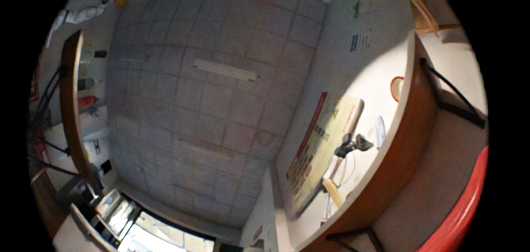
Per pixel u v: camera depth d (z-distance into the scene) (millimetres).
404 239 197
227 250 2484
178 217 3383
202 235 3370
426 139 244
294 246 1019
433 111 198
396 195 349
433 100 182
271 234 1337
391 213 349
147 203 3213
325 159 1111
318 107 1505
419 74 164
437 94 151
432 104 189
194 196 3159
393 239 256
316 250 476
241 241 3307
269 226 1495
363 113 778
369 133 559
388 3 327
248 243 2552
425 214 156
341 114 1033
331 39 1417
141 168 2969
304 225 1049
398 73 451
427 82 165
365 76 780
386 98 566
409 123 224
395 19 340
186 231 3262
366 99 760
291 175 1733
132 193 3161
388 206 376
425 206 174
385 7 382
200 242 4269
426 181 216
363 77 804
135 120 2441
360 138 600
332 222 368
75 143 246
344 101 1018
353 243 478
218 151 2674
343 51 1118
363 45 780
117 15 1176
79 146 250
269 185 2128
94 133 1962
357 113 824
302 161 1553
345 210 338
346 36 1051
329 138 1139
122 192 3034
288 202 1566
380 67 610
